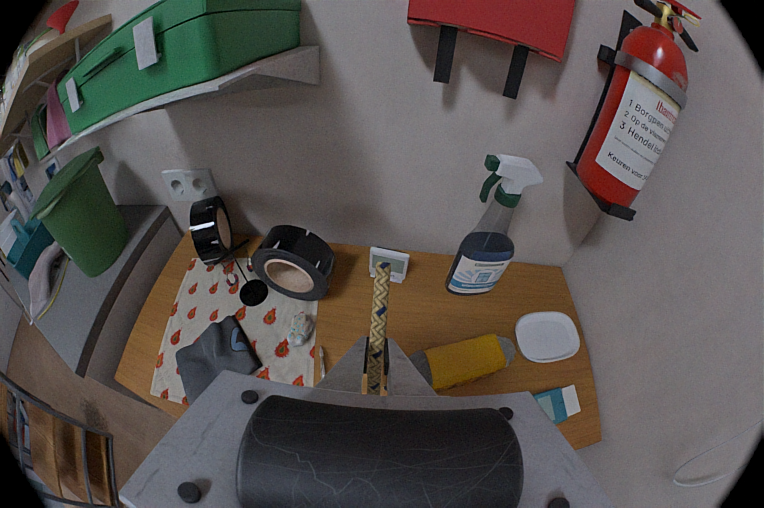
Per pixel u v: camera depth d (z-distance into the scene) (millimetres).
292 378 350
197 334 372
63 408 519
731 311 95
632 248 324
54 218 194
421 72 289
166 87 124
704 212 157
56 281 293
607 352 351
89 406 660
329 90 316
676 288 213
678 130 183
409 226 503
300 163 412
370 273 491
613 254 376
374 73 295
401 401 83
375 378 168
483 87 292
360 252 523
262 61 172
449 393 351
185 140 369
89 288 312
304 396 79
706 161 138
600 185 265
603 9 146
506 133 339
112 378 296
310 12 228
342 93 319
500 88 289
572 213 430
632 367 276
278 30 188
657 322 244
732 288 99
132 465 572
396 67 287
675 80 106
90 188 267
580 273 479
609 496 185
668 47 88
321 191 455
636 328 290
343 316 429
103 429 619
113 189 452
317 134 371
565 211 430
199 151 390
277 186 451
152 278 461
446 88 302
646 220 289
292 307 430
